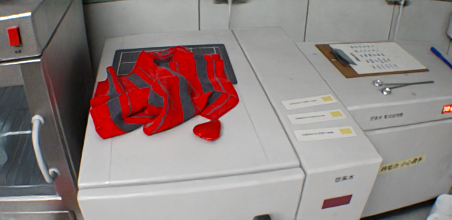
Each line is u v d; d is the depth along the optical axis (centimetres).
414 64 81.0
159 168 50.6
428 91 71.5
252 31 90.4
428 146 76.4
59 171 61.5
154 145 54.7
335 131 57.0
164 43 84.6
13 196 64.3
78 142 71.0
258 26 100.3
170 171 50.2
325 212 55.7
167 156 52.7
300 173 49.9
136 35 88.8
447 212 81.7
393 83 73.3
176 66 67.8
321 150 53.5
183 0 93.3
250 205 51.0
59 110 58.8
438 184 86.2
